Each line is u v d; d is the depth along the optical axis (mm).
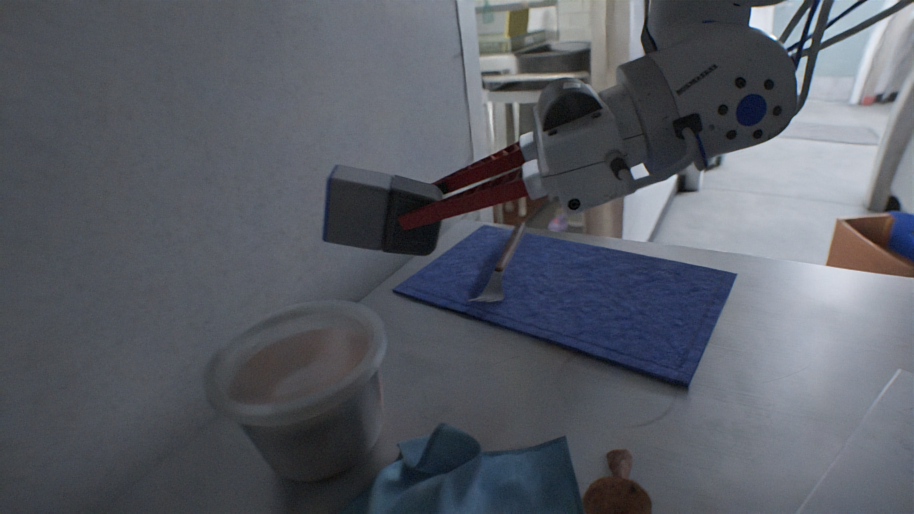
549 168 291
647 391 360
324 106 461
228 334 406
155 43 312
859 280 445
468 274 535
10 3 253
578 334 420
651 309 442
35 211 266
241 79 380
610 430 332
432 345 436
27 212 263
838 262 1840
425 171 622
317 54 444
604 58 1523
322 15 441
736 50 271
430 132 619
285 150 430
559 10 2880
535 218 2507
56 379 286
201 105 354
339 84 474
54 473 294
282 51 410
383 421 362
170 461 342
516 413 355
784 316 415
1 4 251
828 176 2997
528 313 457
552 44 2146
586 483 298
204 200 370
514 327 440
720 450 304
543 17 2897
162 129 330
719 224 2554
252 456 343
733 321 419
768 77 268
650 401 351
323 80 455
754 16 4840
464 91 677
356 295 541
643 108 287
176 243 354
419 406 372
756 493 271
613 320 433
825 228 2386
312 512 298
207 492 316
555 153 285
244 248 408
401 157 575
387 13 517
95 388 309
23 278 266
